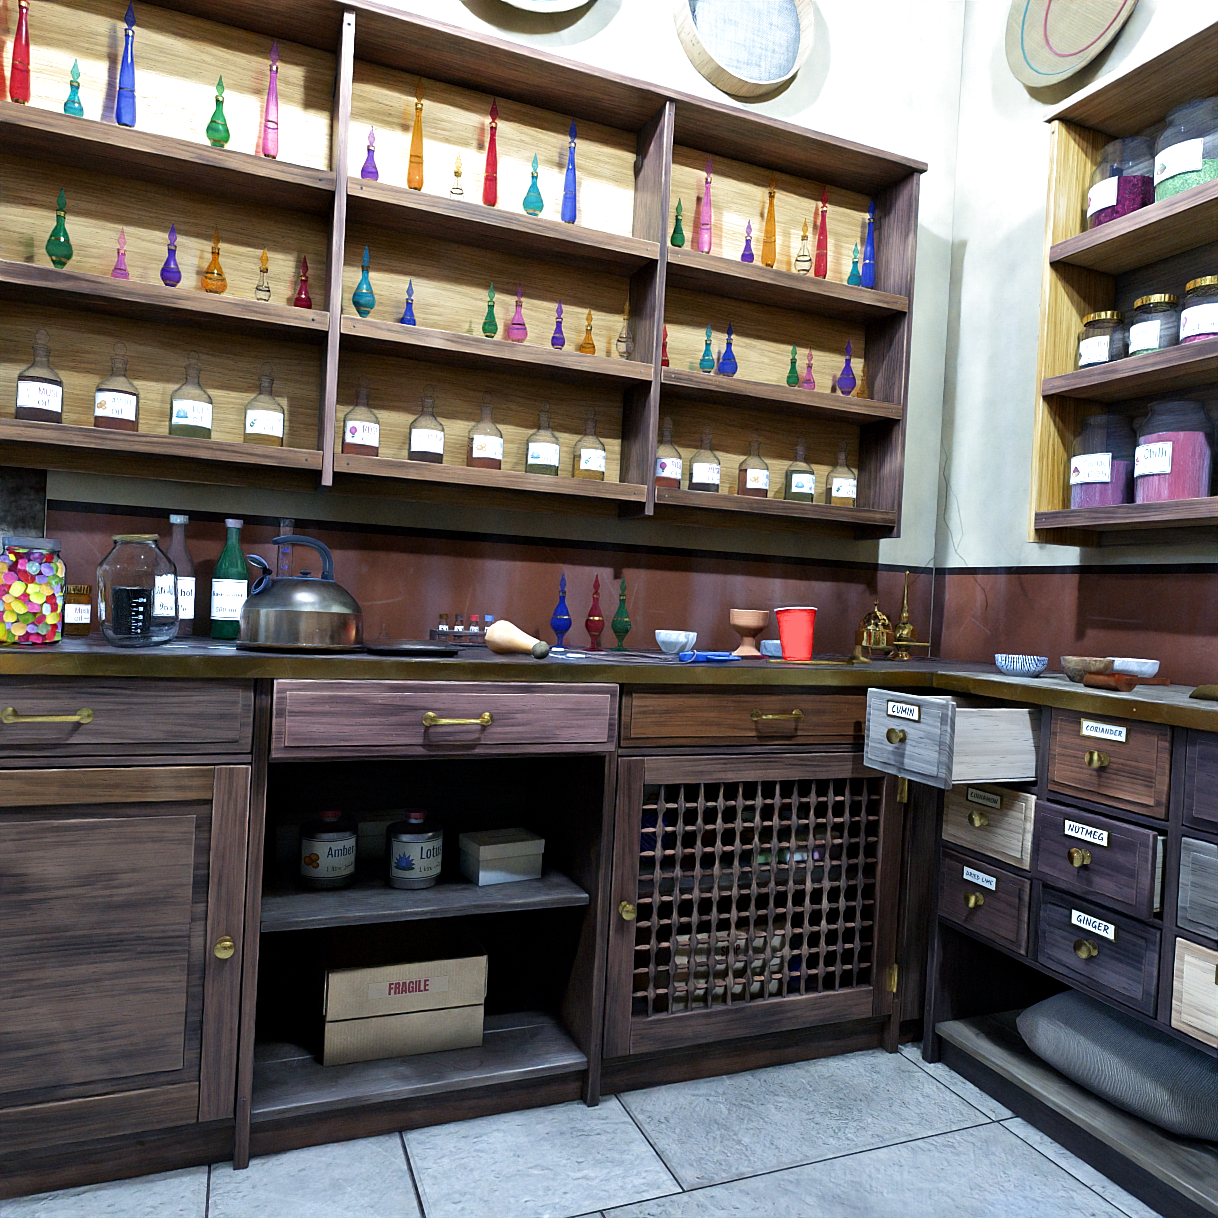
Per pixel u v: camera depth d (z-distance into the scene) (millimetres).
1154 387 1947
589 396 2206
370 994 1682
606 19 2209
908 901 2008
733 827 1837
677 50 2283
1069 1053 1703
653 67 2260
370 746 1501
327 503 1996
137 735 1412
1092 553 2151
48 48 1760
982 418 2494
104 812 1409
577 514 2204
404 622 2067
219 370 1892
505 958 2168
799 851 2065
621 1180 1520
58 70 1768
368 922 1602
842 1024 1963
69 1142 1396
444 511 2094
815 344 2448
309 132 1945
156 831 1432
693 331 2308
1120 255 1991
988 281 2496
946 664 2266
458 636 1971
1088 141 2065
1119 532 2071
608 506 2234
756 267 2175
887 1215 1467
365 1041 1686
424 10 2043
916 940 2020
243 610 1555
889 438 2394
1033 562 2311
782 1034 1905
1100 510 1878
